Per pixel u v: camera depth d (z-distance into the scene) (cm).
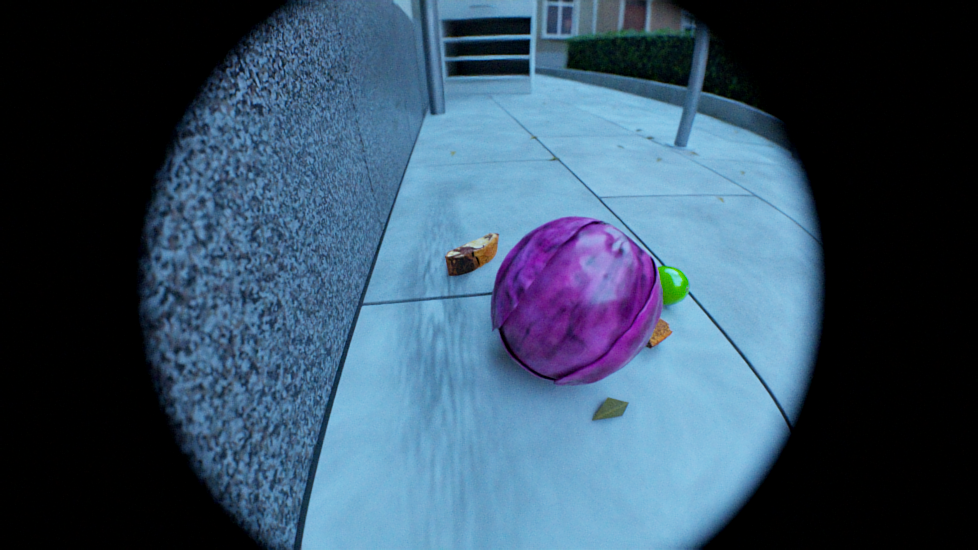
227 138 16.7
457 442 25.7
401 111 84.5
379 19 58.8
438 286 42.9
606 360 22.0
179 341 12.7
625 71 297.1
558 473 23.3
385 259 48.8
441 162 89.9
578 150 97.0
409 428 26.8
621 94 250.0
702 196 67.0
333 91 34.6
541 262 22.4
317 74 29.9
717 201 64.8
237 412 16.3
